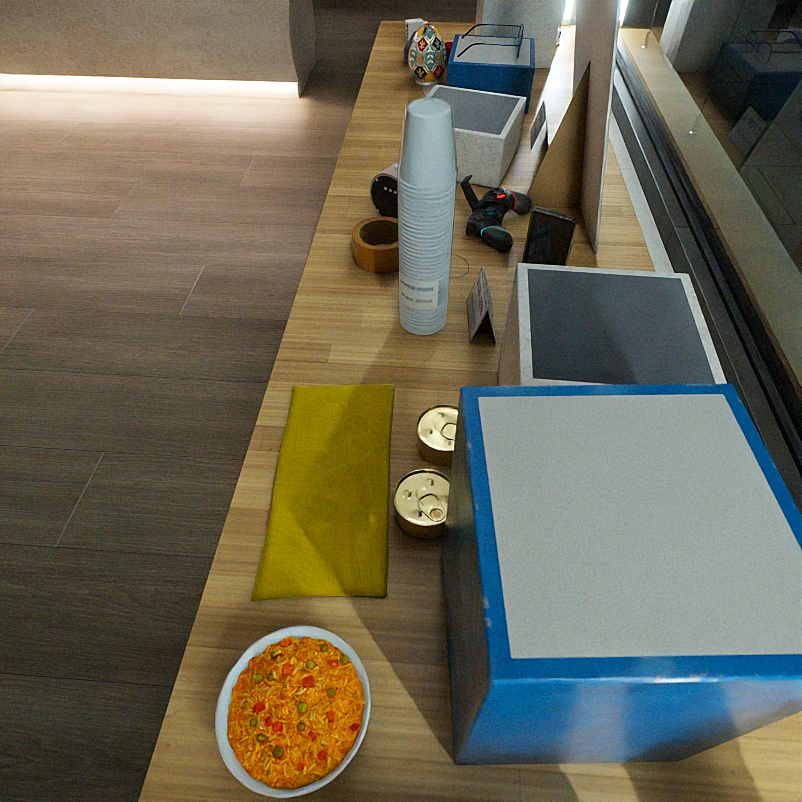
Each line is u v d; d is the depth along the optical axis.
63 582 1.073
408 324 0.842
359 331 0.856
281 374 0.798
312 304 0.897
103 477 1.225
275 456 0.707
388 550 0.625
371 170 1.174
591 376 0.548
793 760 0.497
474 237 1.016
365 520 0.646
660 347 0.574
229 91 2.500
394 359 0.817
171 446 1.279
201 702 0.527
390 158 1.207
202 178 2.056
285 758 0.447
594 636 0.293
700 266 0.891
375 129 1.296
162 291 1.637
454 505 0.461
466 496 0.374
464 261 0.970
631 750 0.442
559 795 0.480
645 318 0.602
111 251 1.764
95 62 2.392
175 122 2.355
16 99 2.507
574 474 0.357
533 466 0.361
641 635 0.293
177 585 1.069
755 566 0.318
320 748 0.452
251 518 0.651
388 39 1.682
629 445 0.372
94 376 1.419
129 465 1.245
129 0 2.207
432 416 0.701
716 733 0.391
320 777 0.446
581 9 0.916
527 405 0.394
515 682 0.280
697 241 0.928
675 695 0.303
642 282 0.642
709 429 0.380
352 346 0.835
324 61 2.796
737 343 0.778
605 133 0.823
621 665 0.284
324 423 0.735
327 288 0.923
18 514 1.167
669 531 0.332
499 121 1.089
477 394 0.401
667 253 0.983
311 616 0.578
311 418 0.740
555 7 1.422
